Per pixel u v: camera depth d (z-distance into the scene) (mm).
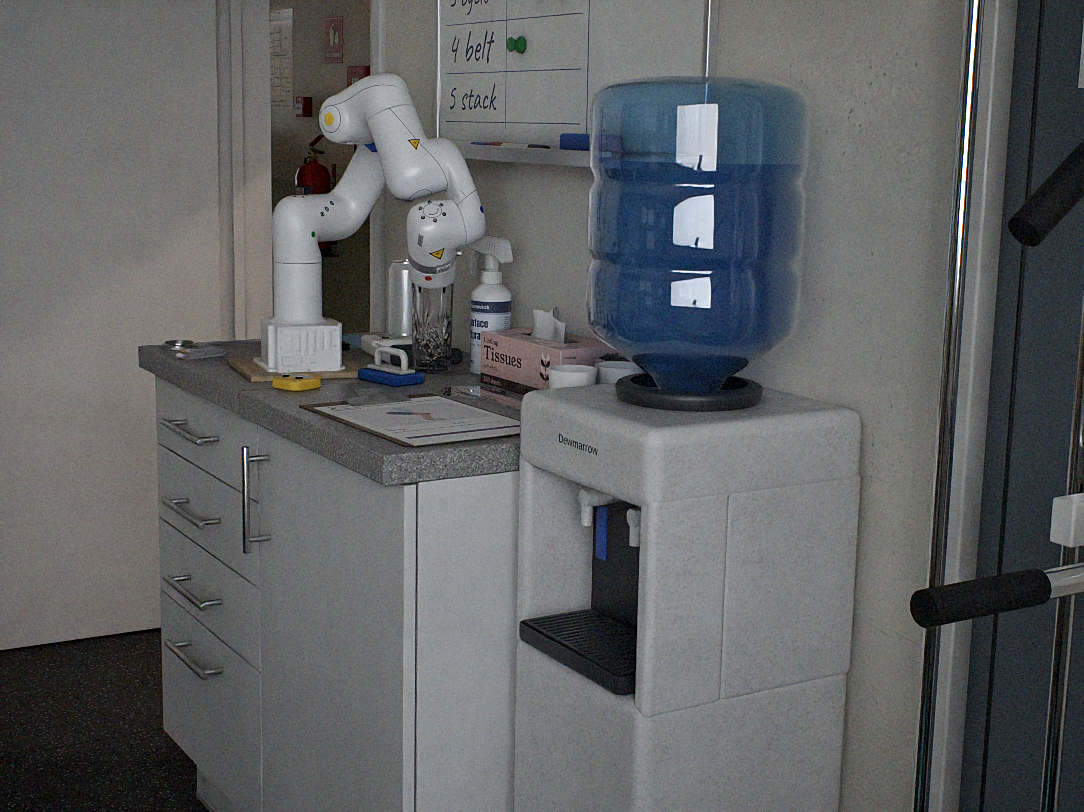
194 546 2764
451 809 2134
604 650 1945
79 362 3821
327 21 6555
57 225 3741
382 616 2103
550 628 2022
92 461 3877
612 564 2067
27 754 3252
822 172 2014
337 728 2267
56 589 3886
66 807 3011
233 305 4035
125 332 3864
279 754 2479
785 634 1935
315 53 6690
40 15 3642
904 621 1948
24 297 3731
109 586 3951
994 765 1777
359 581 2159
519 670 2083
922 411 1894
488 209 2768
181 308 3923
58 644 3919
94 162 3758
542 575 2071
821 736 1997
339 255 6635
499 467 2083
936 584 1645
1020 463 1711
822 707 1989
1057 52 1626
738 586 1882
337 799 2287
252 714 2572
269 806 2536
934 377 1872
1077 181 1186
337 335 2566
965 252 1584
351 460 2078
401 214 3065
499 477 2086
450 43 2814
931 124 1846
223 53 3914
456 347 2910
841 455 1934
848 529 1961
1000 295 1717
